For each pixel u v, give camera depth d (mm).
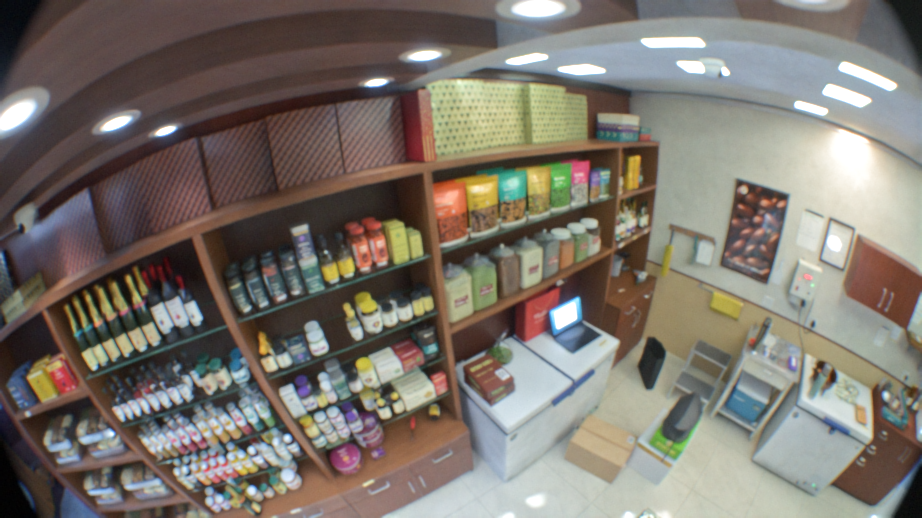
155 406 776
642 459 1732
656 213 2582
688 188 2221
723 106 1679
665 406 2304
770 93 974
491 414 1681
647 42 782
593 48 1004
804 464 940
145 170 699
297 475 1365
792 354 1445
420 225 1376
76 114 176
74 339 496
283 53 422
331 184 1005
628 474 1801
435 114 1349
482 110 1479
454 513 1730
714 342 2299
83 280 481
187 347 1057
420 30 548
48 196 303
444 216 1387
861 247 797
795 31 160
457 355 2107
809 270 1310
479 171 1667
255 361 1016
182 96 406
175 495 841
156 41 164
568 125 1949
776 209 1545
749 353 1635
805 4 87
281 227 1220
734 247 1965
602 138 2141
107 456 551
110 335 622
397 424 1829
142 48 156
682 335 2620
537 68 1559
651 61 1074
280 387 1267
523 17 411
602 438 1888
